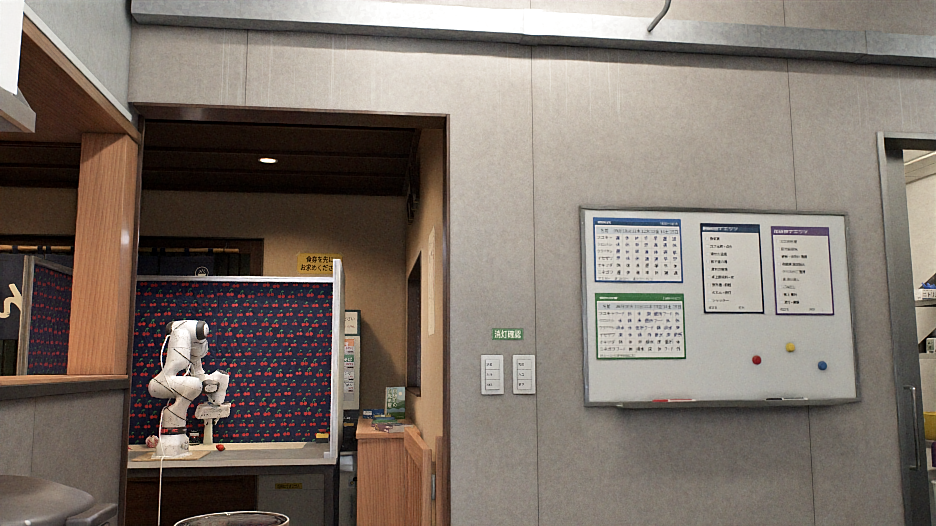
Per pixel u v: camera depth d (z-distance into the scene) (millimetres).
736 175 2571
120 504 2286
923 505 2662
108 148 2298
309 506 4650
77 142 2399
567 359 2410
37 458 1717
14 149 4242
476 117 2471
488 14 2437
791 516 2446
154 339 4497
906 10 2748
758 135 2601
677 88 2582
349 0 2379
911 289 2762
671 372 2439
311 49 2424
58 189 4990
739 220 2539
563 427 2381
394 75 2451
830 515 2464
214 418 4486
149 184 5045
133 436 4412
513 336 2394
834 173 2623
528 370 2379
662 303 2463
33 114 1039
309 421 4558
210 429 4341
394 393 4247
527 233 2445
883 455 2516
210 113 2401
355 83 2430
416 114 2438
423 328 3514
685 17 2621
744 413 2468
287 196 5191
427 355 3260
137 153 2419
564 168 2490
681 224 2508
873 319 2573
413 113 2437
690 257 2498
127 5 2311
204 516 3060
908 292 2759
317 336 4628
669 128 2559
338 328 3828
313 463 3728
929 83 2722
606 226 2470
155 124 3822
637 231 2482
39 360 3834
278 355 4582
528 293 2420
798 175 2603
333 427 3769
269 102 2384
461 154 2448
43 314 3876
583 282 2432
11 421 1589
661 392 2426
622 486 2383
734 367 2471
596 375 2404
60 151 4290
